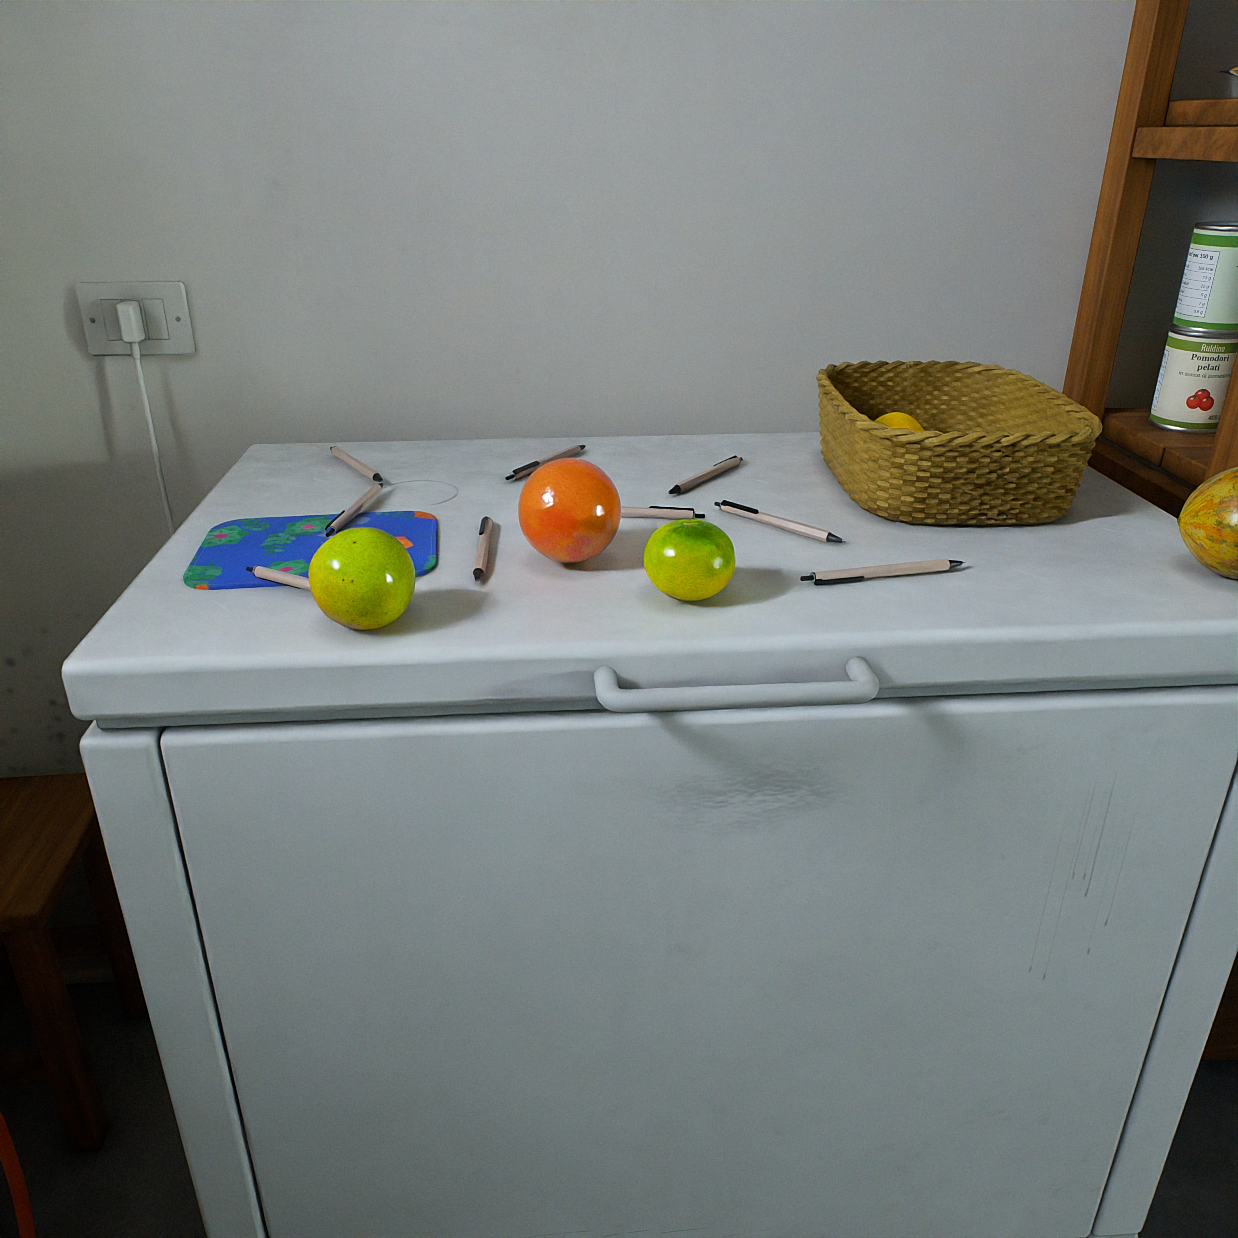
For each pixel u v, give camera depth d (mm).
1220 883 848
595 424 1249
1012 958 866
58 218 1107
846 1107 929
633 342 1211
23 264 1124
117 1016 1499
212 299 1155
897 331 1229
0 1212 1228
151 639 719
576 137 1112
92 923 1511
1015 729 766
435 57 1070
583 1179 944
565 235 1154
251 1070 854
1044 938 859
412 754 735
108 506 1246
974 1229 1020
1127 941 868
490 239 1150
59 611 1299
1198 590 794
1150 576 819
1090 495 999
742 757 758
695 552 740
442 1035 854
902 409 1149
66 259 1125
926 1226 1012
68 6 1026
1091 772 789
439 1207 945
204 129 1082
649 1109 911
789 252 1181
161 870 761
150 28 1040
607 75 1089
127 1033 1471
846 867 810
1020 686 765
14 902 1134
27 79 1050
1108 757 784
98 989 1546
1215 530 783
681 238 1165
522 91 1090
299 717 729
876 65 1105
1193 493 817
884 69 1107
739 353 1226
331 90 1076
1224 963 888
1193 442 1131
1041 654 740
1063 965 874
